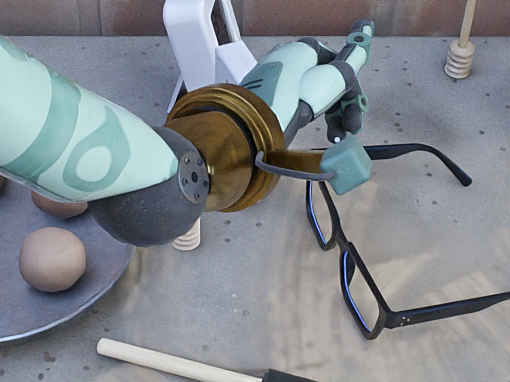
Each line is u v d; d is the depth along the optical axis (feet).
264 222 2.548
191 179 1.607
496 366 2.291
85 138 1.436
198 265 2.454
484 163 2.703
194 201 1.605
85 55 2.937
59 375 2.245
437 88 2.889
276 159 1.765
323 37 3.022
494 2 3.064
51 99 1.384
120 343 2.258
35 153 1.391
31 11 3.027
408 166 2.688
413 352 2.308
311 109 1.952
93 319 2.344
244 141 1.744
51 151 1.404
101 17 3.056
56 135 1.398
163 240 1.631
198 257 2.470
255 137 1.773
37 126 1.370
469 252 2.505
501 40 3.035
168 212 1.584
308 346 2.311
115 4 3.025
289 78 1.940
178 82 2.700
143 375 2.249
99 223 1.640
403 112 2.821
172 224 1.602
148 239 1.613
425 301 2.404
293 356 2.292
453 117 2.814
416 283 2.438
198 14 2.474
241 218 2.554
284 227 2.539
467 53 2.859
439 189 2.638
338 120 2.157
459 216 2.580
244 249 2.490
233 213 2.564
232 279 2.430
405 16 3.088
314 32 3.115
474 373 2.279
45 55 2.932
